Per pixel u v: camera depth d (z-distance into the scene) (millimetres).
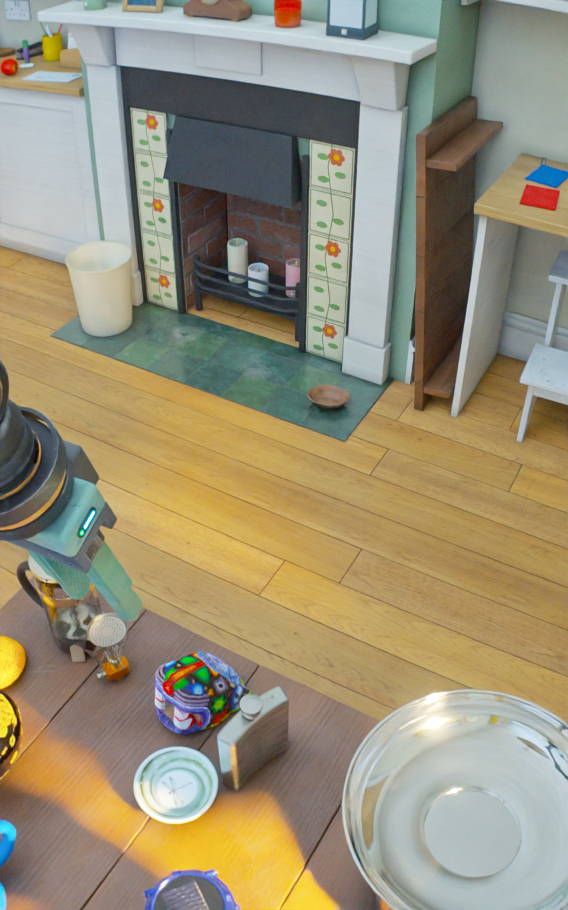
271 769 935
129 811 887
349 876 834
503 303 2784
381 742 761
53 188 3140
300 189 2560
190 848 855
